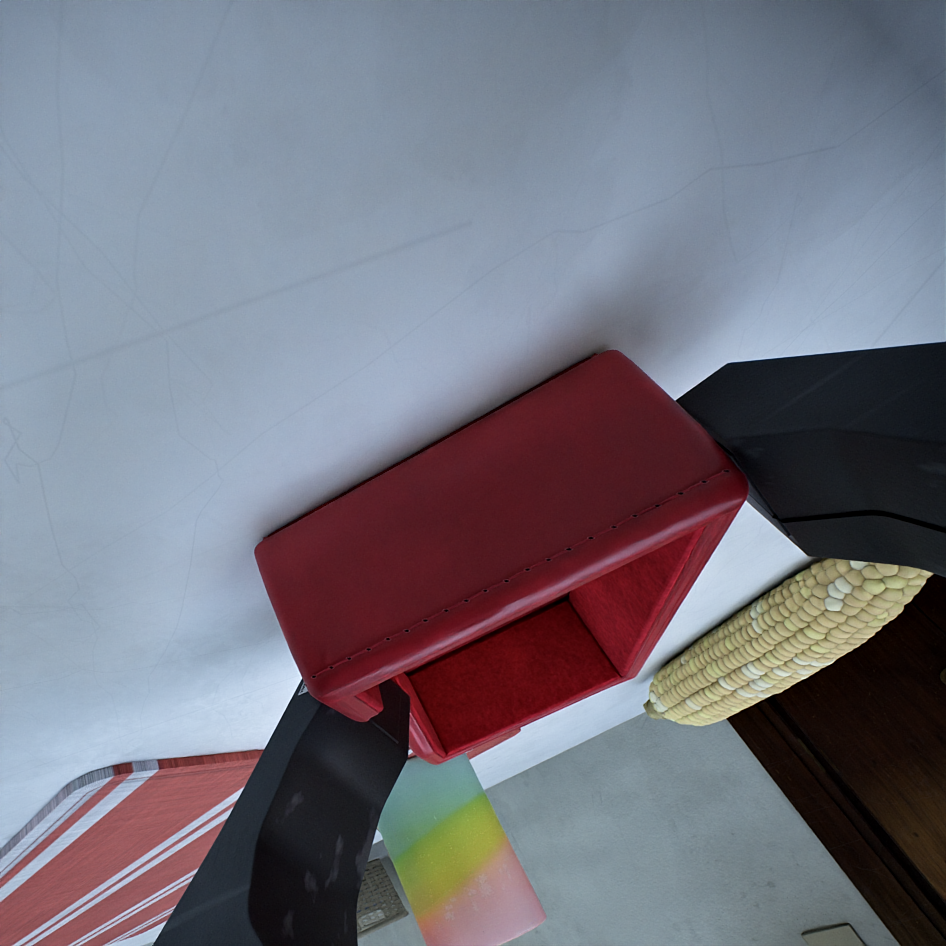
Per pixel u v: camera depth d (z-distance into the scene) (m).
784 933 0.928
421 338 0.080
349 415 0.088
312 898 0.100
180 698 0.155
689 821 1.037
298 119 0.053
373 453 0.097
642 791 1.095
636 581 0.116
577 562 0.081
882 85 0.072
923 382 0.060
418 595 0.087
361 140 0.057
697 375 0.111
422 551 0.089
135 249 0.058
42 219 0.053
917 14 0.066
